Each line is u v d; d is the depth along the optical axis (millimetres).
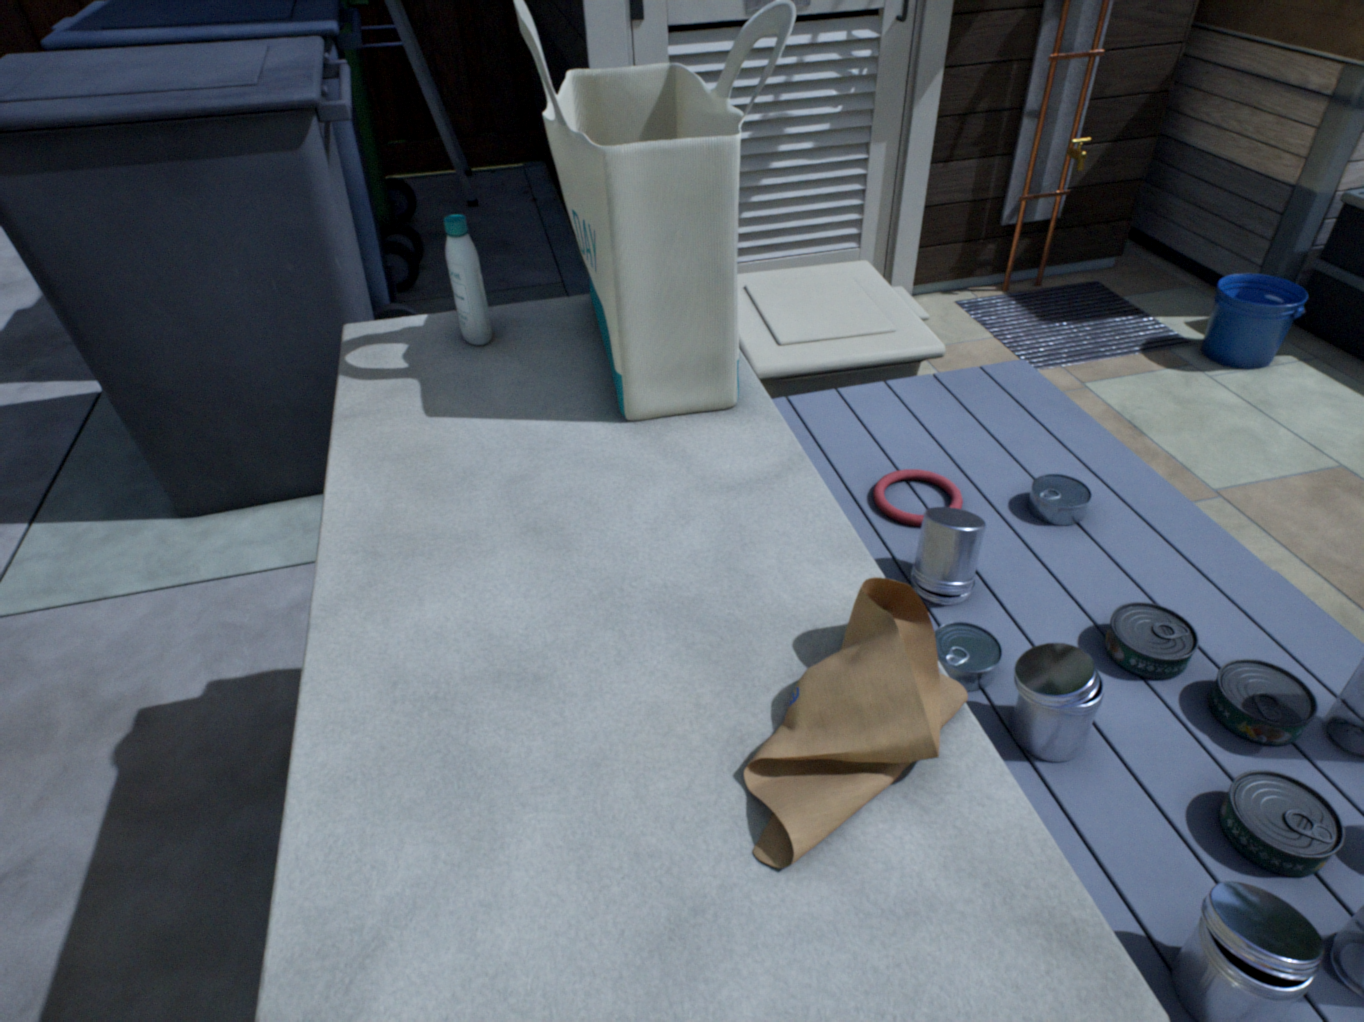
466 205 4347
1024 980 559
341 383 1173
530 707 737
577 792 672
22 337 3306
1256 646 1176
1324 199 2951
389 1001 559
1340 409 2707
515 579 862
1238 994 769
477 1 4386
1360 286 2879
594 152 902
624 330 1007
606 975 567
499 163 4842
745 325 1870
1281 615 1219
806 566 867
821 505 943
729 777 679
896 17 2795
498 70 4585
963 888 606
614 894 608
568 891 611
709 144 912
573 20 2794
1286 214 3034
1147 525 1376
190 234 1987
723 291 1002
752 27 1057
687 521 927
